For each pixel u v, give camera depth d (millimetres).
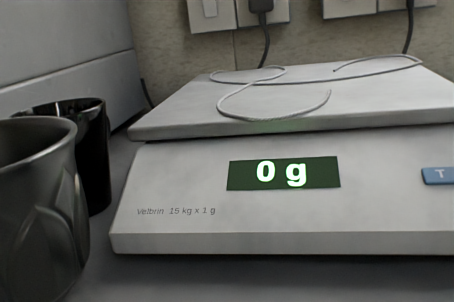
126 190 320
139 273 292
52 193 243
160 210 299
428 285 247
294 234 267
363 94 367
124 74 672
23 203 225
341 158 301
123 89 666
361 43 668
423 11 635
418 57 660
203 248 284
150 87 761
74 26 531
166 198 307
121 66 663
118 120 642
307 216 273
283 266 281
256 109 362
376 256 279
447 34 640
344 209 271
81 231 277
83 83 545
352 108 327
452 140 293
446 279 250
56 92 485
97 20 592
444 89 349
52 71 482
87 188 370
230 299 255
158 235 287
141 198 312
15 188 218
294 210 278
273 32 687
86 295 276
